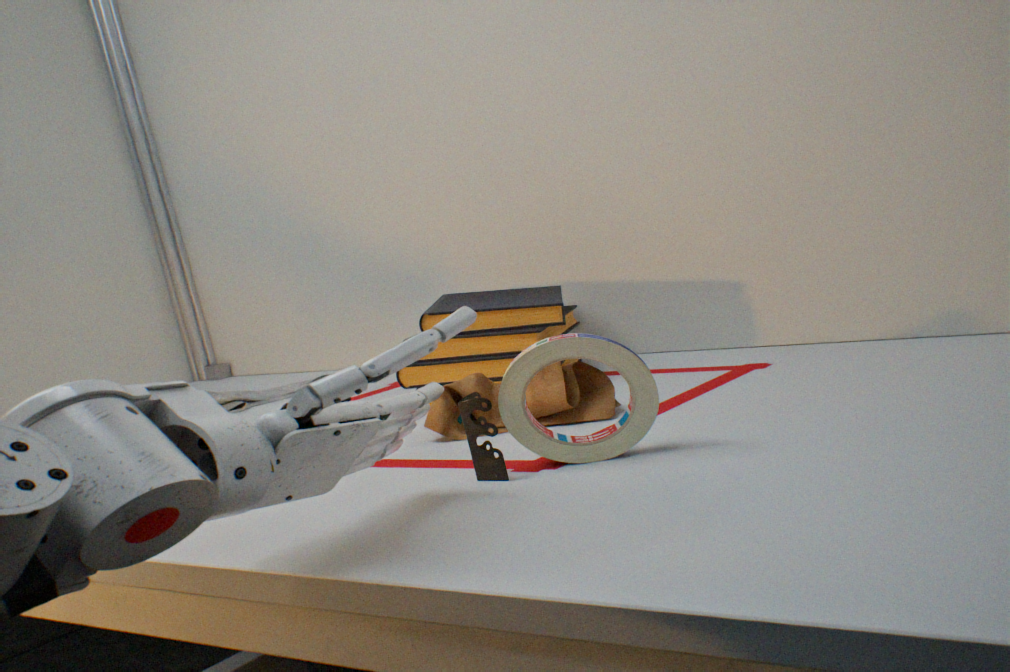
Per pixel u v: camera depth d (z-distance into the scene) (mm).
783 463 755
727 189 1246
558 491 772
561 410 991
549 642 587
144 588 788
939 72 1092
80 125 1700
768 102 1195
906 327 1172
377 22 1462
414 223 1511
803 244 1213
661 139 1276
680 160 1269
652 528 656
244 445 625
